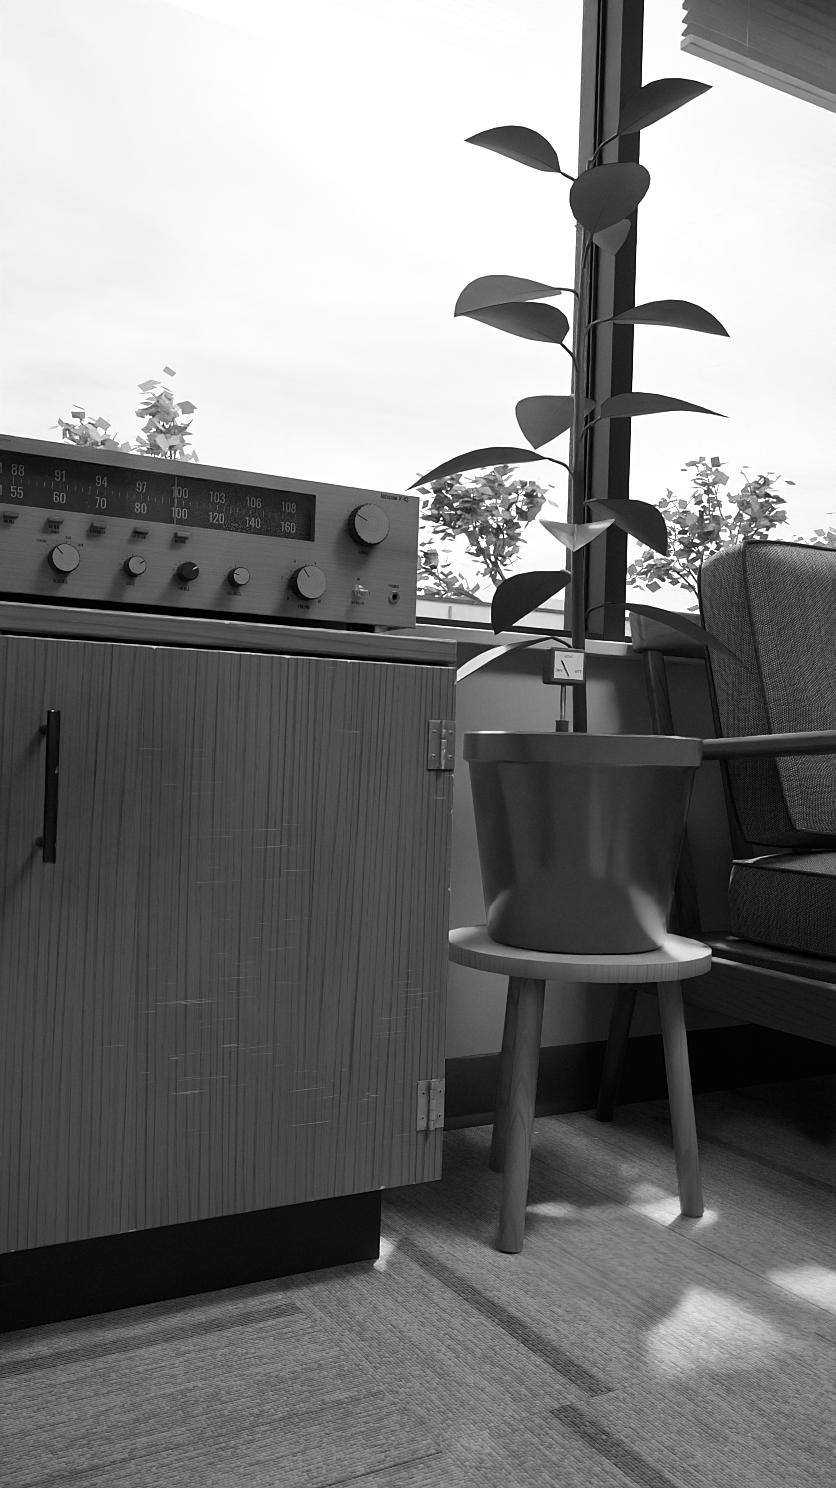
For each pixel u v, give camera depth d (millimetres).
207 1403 1006
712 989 1644
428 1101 1243
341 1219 1282
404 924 1228
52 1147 1058
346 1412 999
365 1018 1207
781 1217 1459
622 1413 1011
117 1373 1050
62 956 1060
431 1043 1245
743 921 1694
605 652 1860
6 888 1036
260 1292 1215
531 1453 949
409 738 1228
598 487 2000
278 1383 1041
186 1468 915
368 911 1207
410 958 1232
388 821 1217
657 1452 955
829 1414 1019
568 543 1286
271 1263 1243
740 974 1600
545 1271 1285
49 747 1014
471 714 1778
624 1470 930
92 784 1071
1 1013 1035
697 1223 1432
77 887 1065
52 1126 1058
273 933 1157
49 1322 1133
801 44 2035
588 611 1454
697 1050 1998
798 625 1709
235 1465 920
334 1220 1278
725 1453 957
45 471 1097
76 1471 907
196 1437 956
